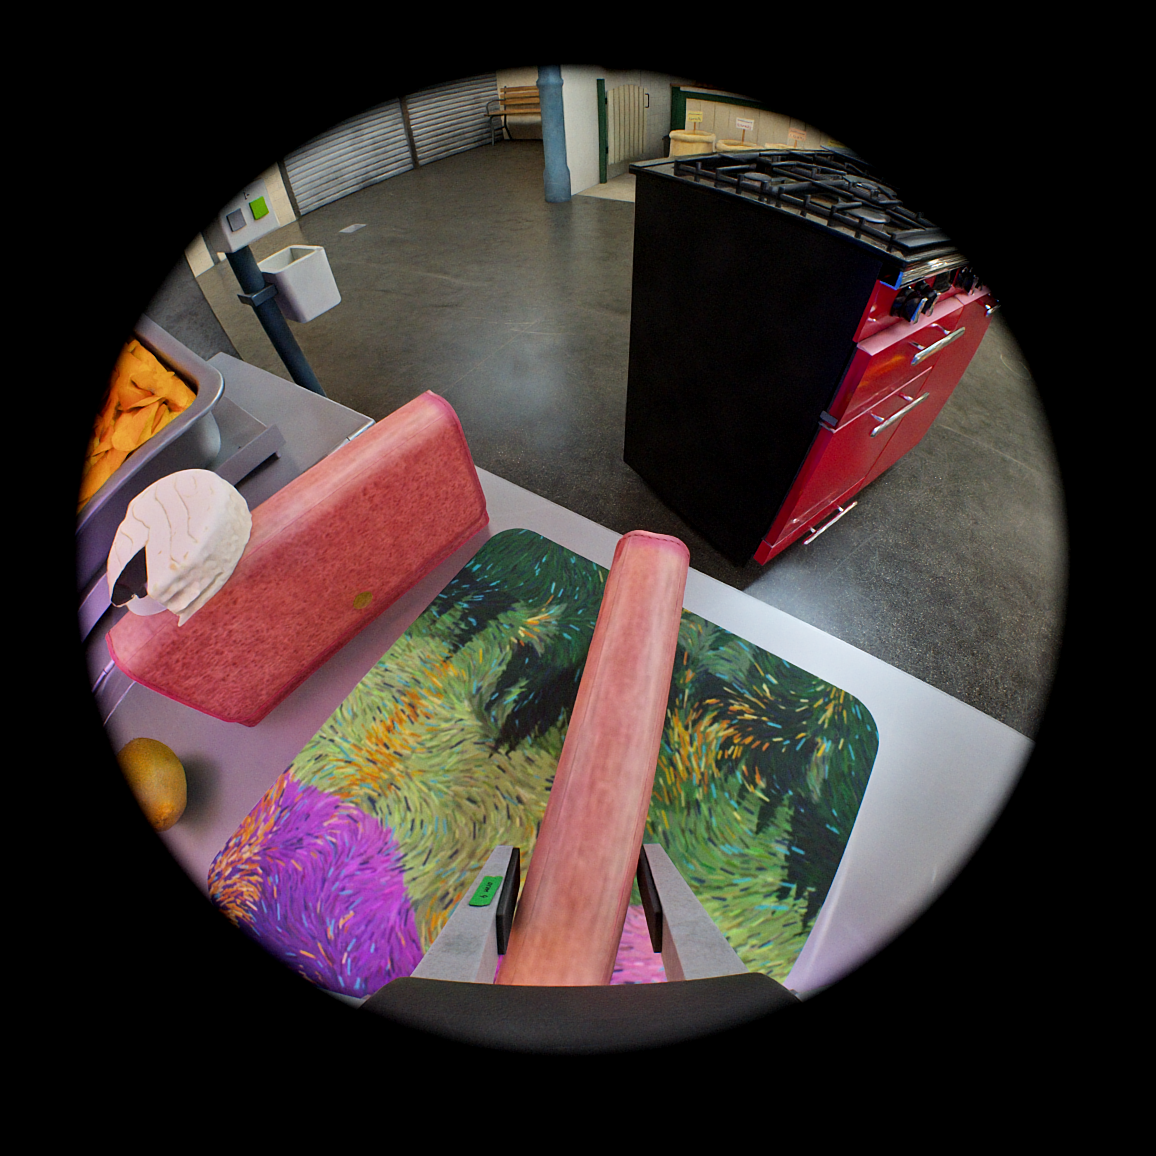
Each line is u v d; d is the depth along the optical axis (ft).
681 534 4.552
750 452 3.282
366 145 13.482
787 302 2.368
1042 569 4.028
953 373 3.562
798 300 2.303
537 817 0.641
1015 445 5.114
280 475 1.102
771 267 2.323
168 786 0.585
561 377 6.220
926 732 0.668
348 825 0.641
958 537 4.334
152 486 0.539
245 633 0.615
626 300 7.459
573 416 5.714
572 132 10.143
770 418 2.949
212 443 1.029
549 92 8.760
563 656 0.783
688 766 0.669
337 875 0.599
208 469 1.062
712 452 3.654
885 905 0.532
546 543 0.926
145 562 0.502
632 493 4.907
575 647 0.791
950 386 3.830
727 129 9.130
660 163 2.671
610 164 11.643
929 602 3.939
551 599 0.849
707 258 2.650
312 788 0.673
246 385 1.388
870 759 0.650
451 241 9.793
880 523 4.493
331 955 0.532
